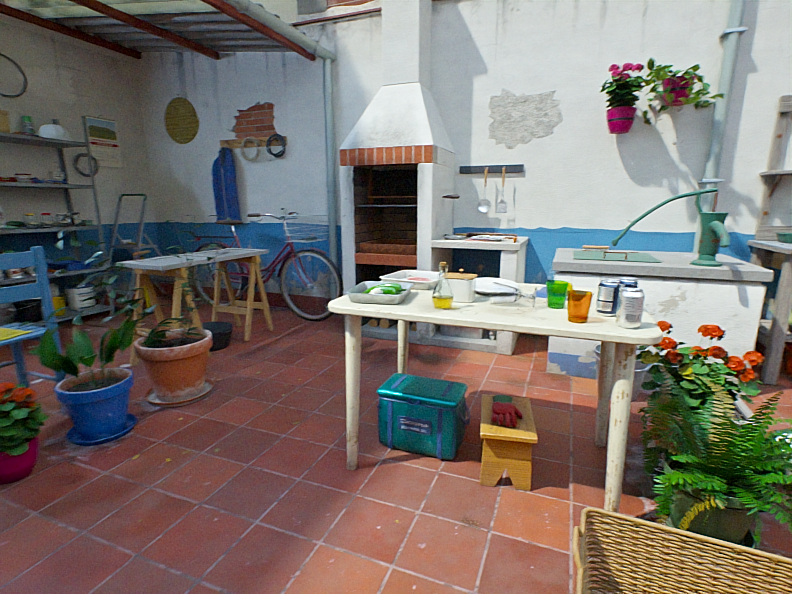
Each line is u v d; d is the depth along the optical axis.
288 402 2.338
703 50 2.805
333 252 4.015
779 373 2.741
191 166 4.545
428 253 3.129
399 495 1.594
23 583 1.224
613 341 1.221
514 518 1.477
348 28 3.632
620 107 2.867
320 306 4.303
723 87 2.731
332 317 4.083
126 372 2.091
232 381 2.613
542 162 3.293
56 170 3.917
